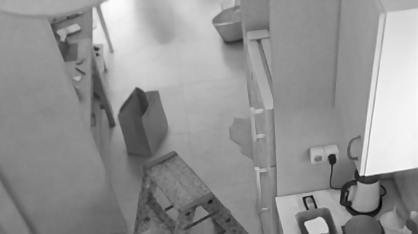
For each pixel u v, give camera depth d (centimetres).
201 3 556.8
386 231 273.8
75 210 355.6
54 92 287.2
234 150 435.0
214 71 493.0
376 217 279.0
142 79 487.5
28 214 350.3
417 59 185.2
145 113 407.4
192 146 438.1
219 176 419.0
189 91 477.3
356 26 195.2
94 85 464.5
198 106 465.8
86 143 316.4
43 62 273.3
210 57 504.9
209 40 520.1
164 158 322.7
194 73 491.6
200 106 465.8
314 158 267.6
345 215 279.9
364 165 220.5
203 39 521.2
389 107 199.2
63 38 375.6
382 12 169.6
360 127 211.6
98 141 411.2
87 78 368.4
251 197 406.5
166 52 510.0
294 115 248.2
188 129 449.5
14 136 303.3
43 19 261.4
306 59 226.6
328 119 253.9
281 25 212.6
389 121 204.4
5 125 296.8
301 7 208.5
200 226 391.3
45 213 352.5
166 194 308.9
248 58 281.7
